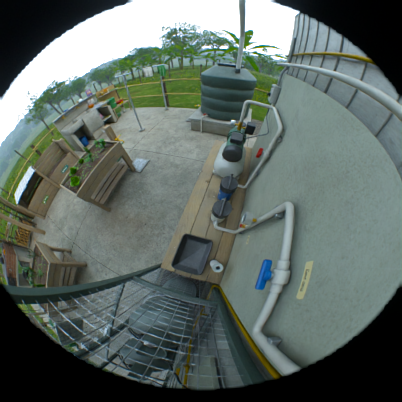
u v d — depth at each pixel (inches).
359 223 4.16
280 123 21.55
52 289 4.67
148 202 72.65
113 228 63.82
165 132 106.41
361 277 2.10
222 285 28.41
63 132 72.33
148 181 79.91
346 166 6.27
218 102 78.10
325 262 5.78
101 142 53.39
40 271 19.63
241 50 38.45
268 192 24.20
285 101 21.35
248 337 6.87
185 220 42.00
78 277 44.61
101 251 56.21
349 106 5.31
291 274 8.82
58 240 54.71
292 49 10.95
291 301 6.38
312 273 6.42
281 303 7.27
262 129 44.00
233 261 29.89
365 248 2.94
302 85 12.50
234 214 43.13
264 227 20.57
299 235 10.65
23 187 38.70
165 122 115.87
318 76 8.57
